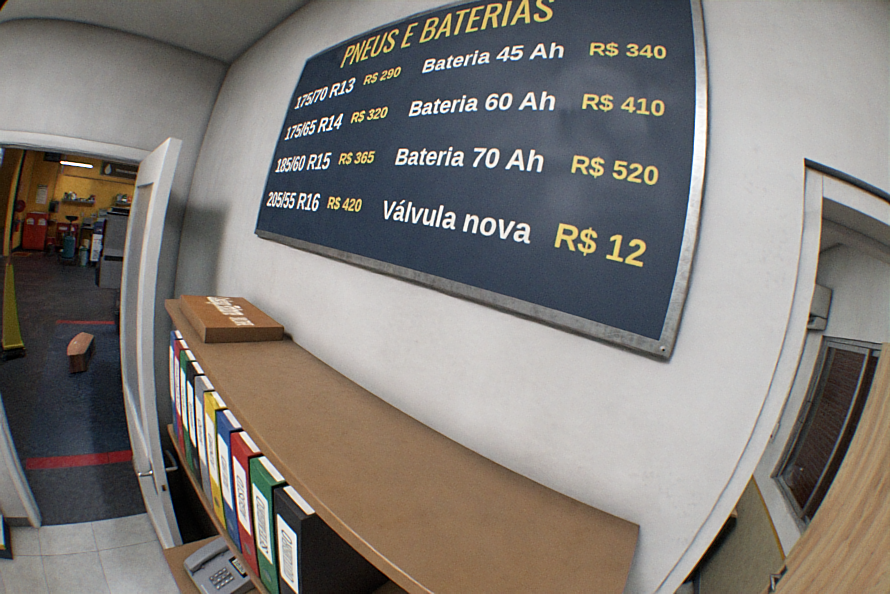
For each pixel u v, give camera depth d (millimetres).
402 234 492
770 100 224
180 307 642
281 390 453
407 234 487
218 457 458
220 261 968
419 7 518
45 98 544
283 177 714
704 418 279
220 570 704
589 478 344
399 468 354
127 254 1108
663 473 297
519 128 392
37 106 521
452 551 245
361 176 551
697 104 269
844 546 375
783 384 239
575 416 360
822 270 1441
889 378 483
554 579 222
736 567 1226
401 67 514
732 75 247
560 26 354
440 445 426
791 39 184
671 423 299
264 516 363
